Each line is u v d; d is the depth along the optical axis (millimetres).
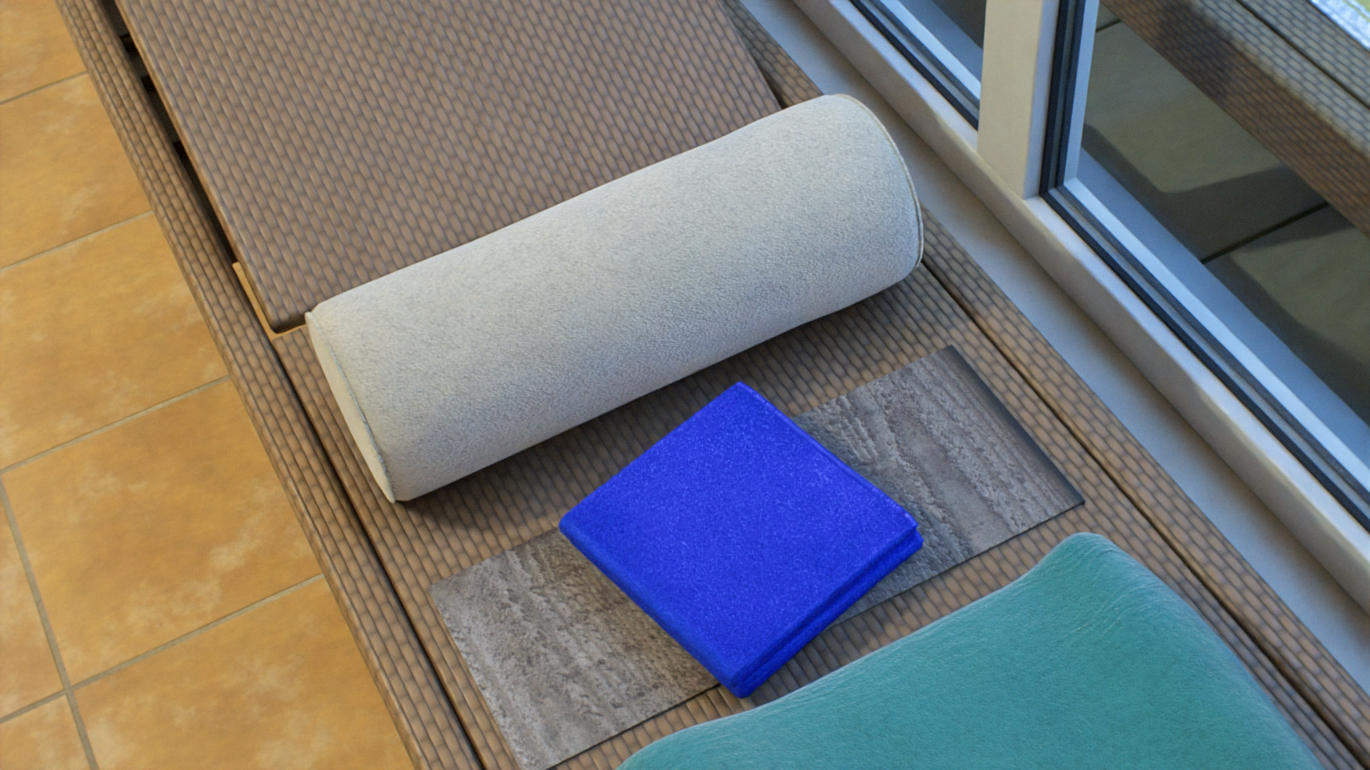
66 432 1961
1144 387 1760
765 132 1470
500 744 1306
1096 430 1447
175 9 1674
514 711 1319
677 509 1374
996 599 1290
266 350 1575
